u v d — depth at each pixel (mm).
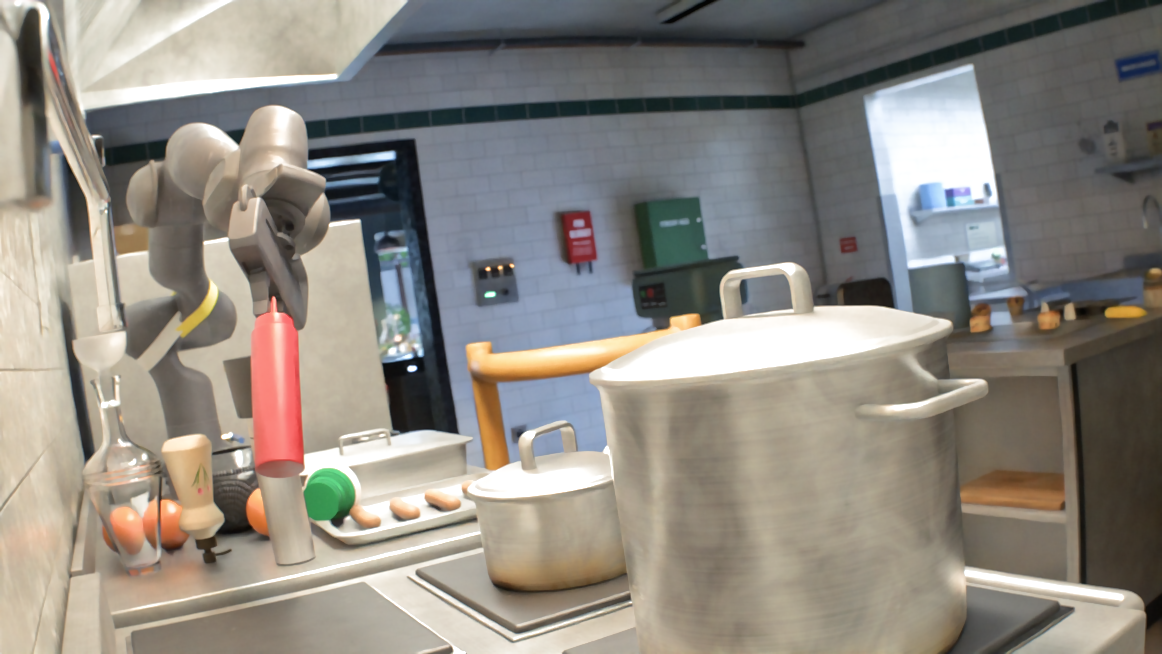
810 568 582
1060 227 4851
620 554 969
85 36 2408
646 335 2608
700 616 614
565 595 931
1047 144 4823
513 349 5518
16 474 713
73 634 742
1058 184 4810
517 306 5537
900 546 590
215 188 1178
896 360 589
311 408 2300
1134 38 4160
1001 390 2721
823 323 618
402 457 1591
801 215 6557
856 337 593
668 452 613
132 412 2083
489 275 5447
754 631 594
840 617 583
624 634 796
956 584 630
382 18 2788
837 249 6489
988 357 2229
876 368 582
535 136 5617
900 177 7057
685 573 618
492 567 991
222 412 2192
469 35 5330
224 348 2199
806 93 6467
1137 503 2249
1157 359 2310
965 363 2299
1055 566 2596
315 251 2315
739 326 651
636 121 5948
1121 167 4127
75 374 2405
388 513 1451
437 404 5389
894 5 5599
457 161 5383
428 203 5296
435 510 1429
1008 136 5055
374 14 2844
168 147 1433
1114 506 2184
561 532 946
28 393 955
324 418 2315
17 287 991
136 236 3779
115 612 1021
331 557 1210
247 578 1140
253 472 1428
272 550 1287
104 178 643
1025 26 4768
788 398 577
